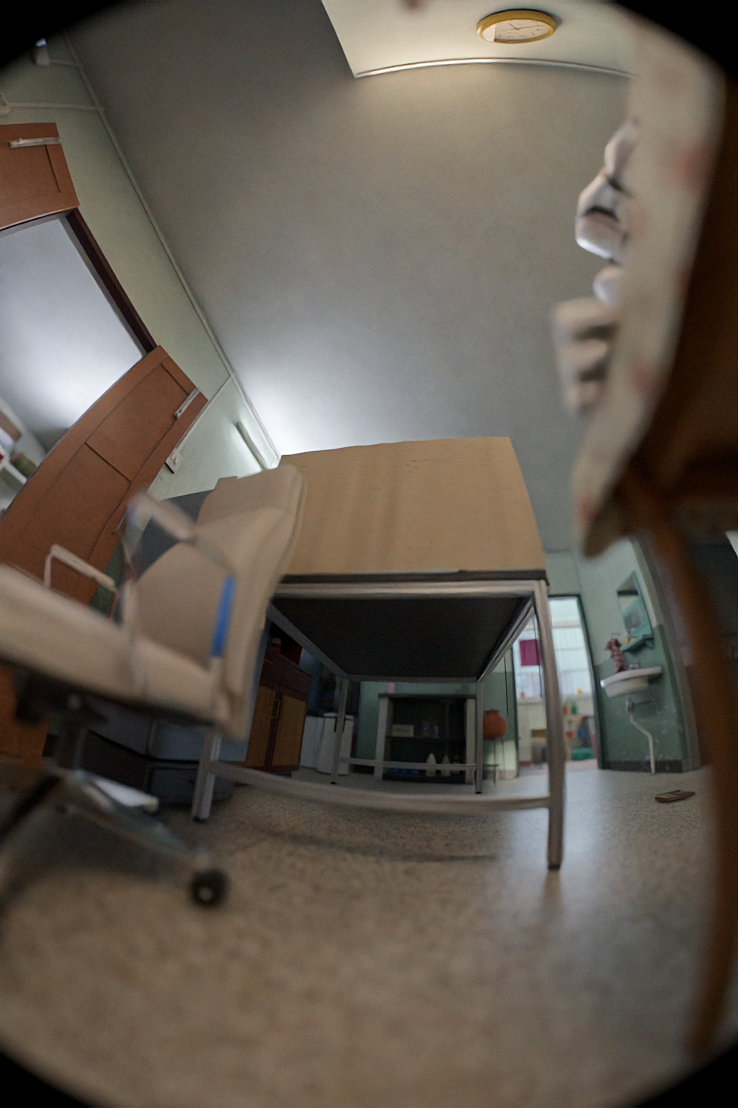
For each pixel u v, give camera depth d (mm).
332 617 1436
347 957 270
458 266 1435
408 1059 90
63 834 376
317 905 423
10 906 131
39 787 300
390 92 601
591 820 901
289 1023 132
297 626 1599
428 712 3182
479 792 1860
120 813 385
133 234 1024
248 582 689
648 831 619
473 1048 95
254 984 186
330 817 1141
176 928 255
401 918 392
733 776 142
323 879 546
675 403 235
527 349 1822
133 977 133
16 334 1558
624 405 265
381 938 325
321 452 1538
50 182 441
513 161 835
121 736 845
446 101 614
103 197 750
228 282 1576
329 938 316
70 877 261
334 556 1176
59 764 384
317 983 207
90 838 416
